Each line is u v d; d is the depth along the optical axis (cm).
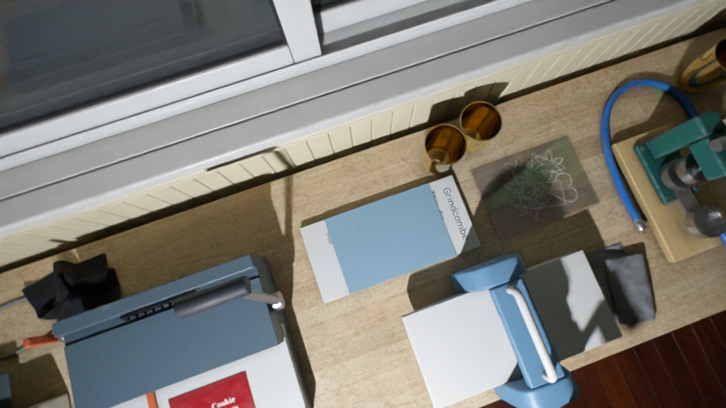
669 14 66.7
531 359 59.9
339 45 56.3
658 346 145.0
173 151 54.9
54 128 50.4
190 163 54.6
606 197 78.5
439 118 84.3
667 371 143.2
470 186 78.9
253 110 56.2
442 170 73.8
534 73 78.5
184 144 55.1
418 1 57.0
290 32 48.7
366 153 80.3
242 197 78.4
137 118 53.7
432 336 67.1
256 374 66.9
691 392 141.8
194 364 62.5
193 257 75.9
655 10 59.7
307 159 80.1
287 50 51.8
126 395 61.6
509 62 58.4
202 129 55.6
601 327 67.4
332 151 80.8
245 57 50.9
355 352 72.4
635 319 72.1
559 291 68.7
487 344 66.8
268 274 72.1
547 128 81.5
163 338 63.3
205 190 76.8
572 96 83.0
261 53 51.0
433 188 77.5
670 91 82.2
